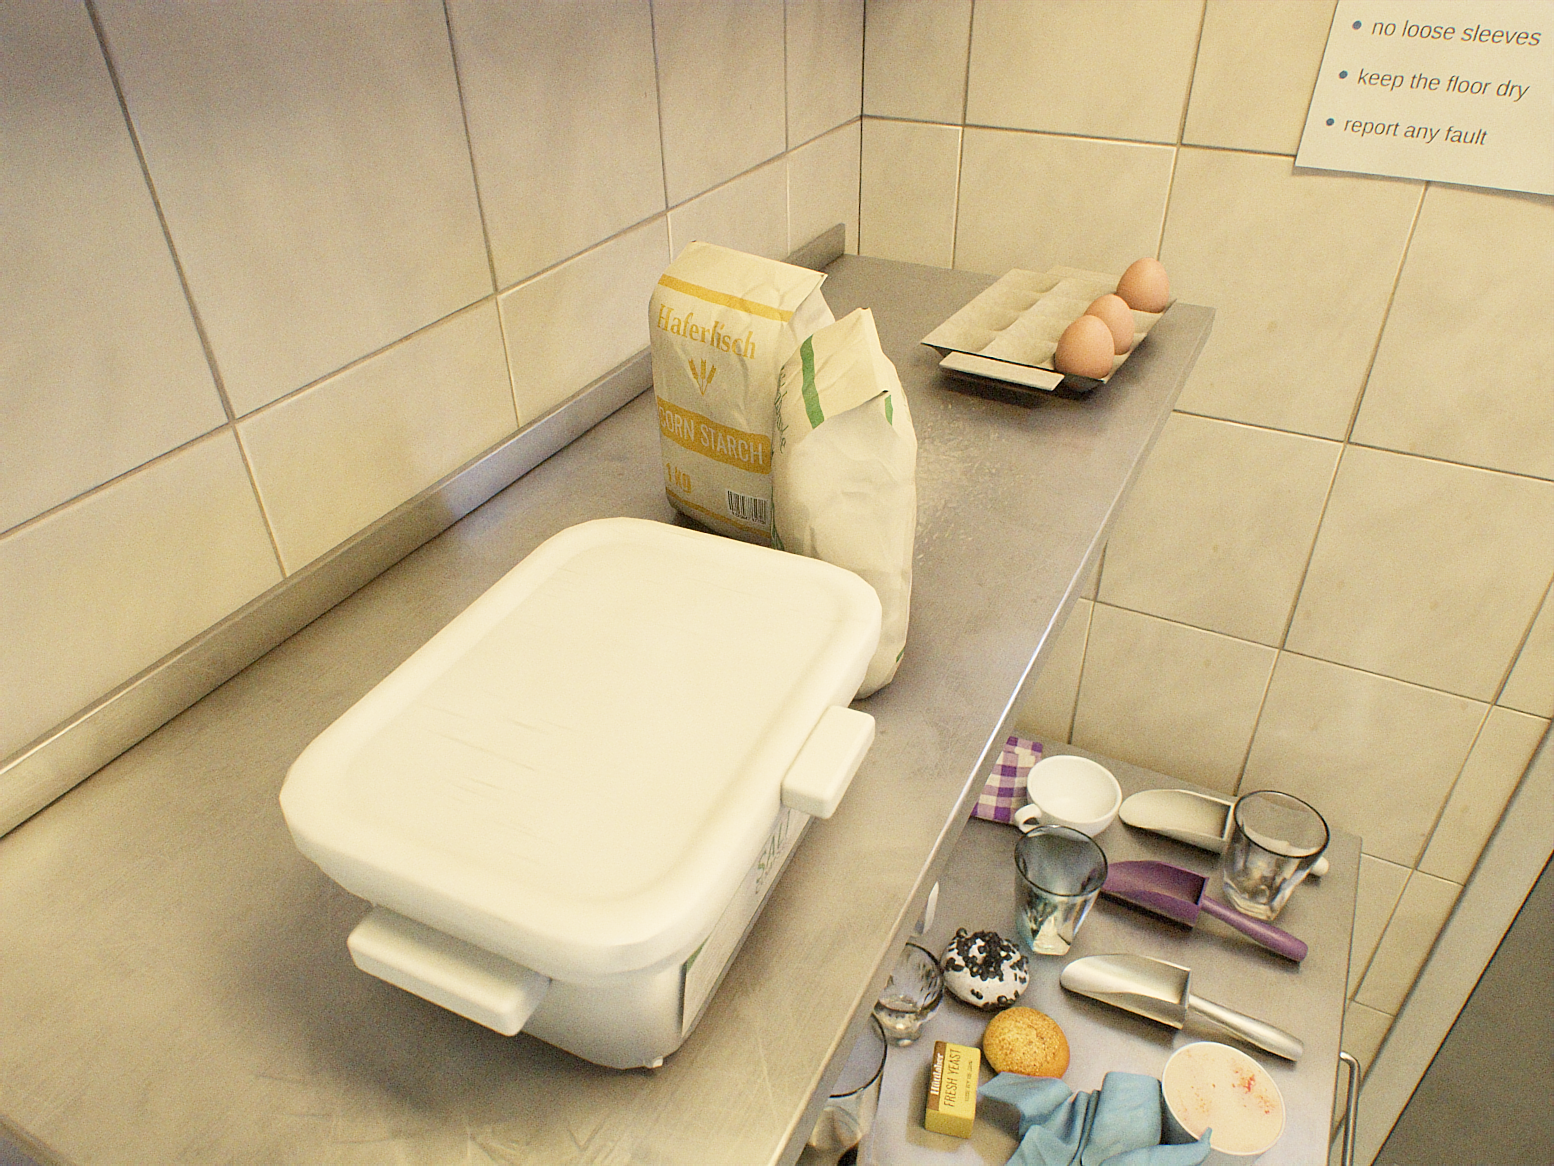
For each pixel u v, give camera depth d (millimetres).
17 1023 397
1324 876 1138
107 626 502
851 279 1042
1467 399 966
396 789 352
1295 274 979
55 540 470
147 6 448
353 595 618
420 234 611
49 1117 367
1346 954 1059
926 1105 940
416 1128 362
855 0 1013
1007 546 650
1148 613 1233
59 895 445
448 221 628
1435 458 1006
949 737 514
